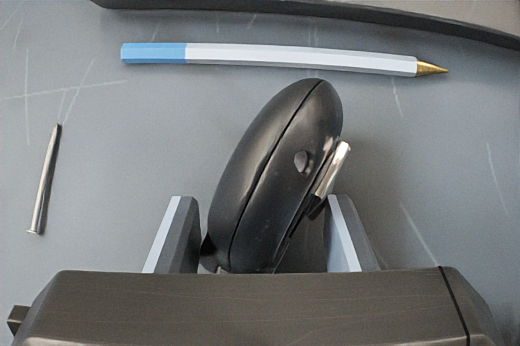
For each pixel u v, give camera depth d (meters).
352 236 0.130
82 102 0.197
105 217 0.184
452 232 0.172
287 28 0.198
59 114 0.197
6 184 0.191
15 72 0.205
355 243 0.126
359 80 0.190
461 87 0.186
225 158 0.186
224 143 0.187
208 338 0.081
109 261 0.180
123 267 0.179
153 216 0.183
